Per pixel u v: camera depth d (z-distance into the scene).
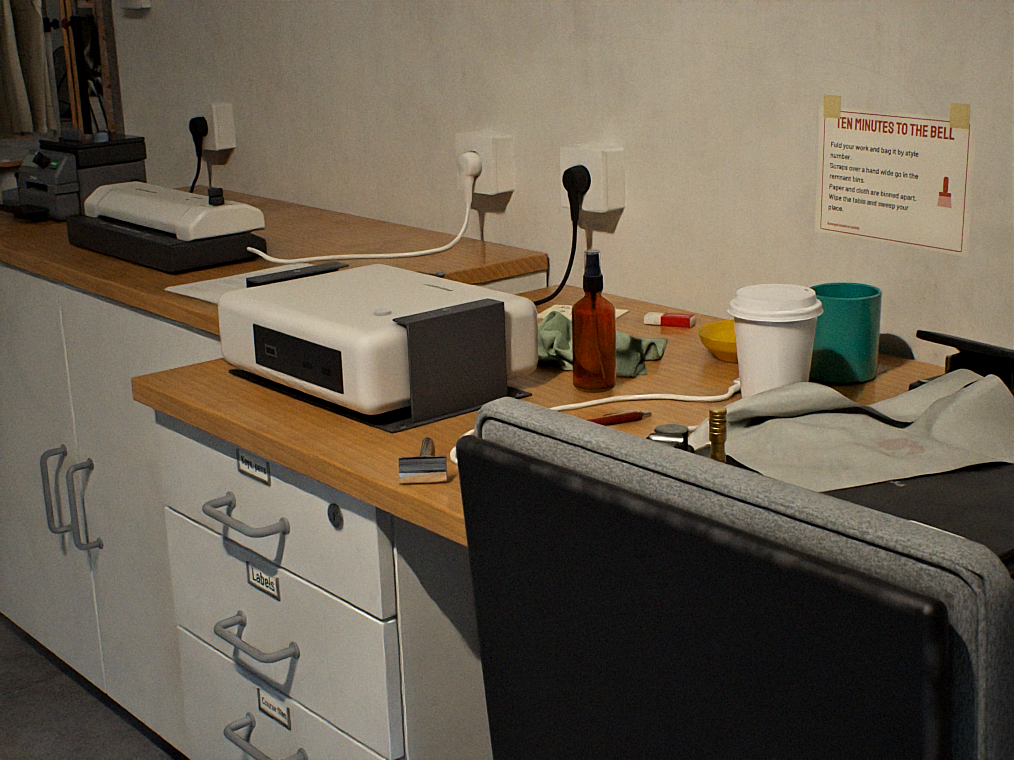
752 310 1.463
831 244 1.778
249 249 2.147
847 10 1.692
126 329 2.075
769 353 1.472
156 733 2.440
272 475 1.569
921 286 1.693
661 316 1.892
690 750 0.952
